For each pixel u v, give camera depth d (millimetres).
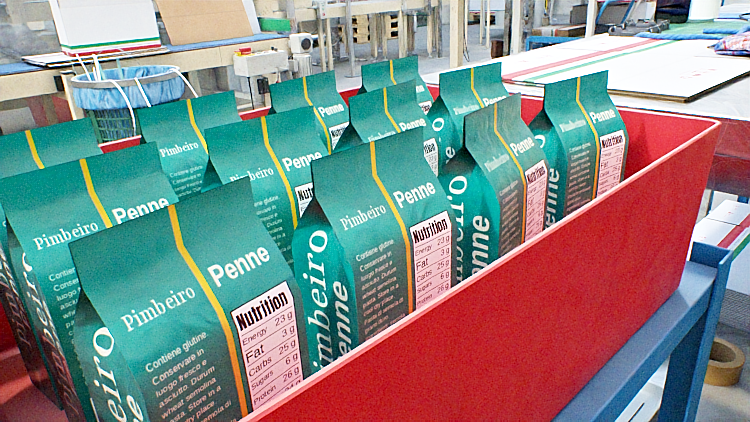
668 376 596
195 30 3041
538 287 278
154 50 2658
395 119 432
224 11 3164
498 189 337
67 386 314
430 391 232
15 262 294
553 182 425
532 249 260
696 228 1601
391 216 289
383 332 200
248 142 352
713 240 1528
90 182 291
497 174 342
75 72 2256
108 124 2280
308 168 370
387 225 286
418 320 210
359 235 274
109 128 2288
